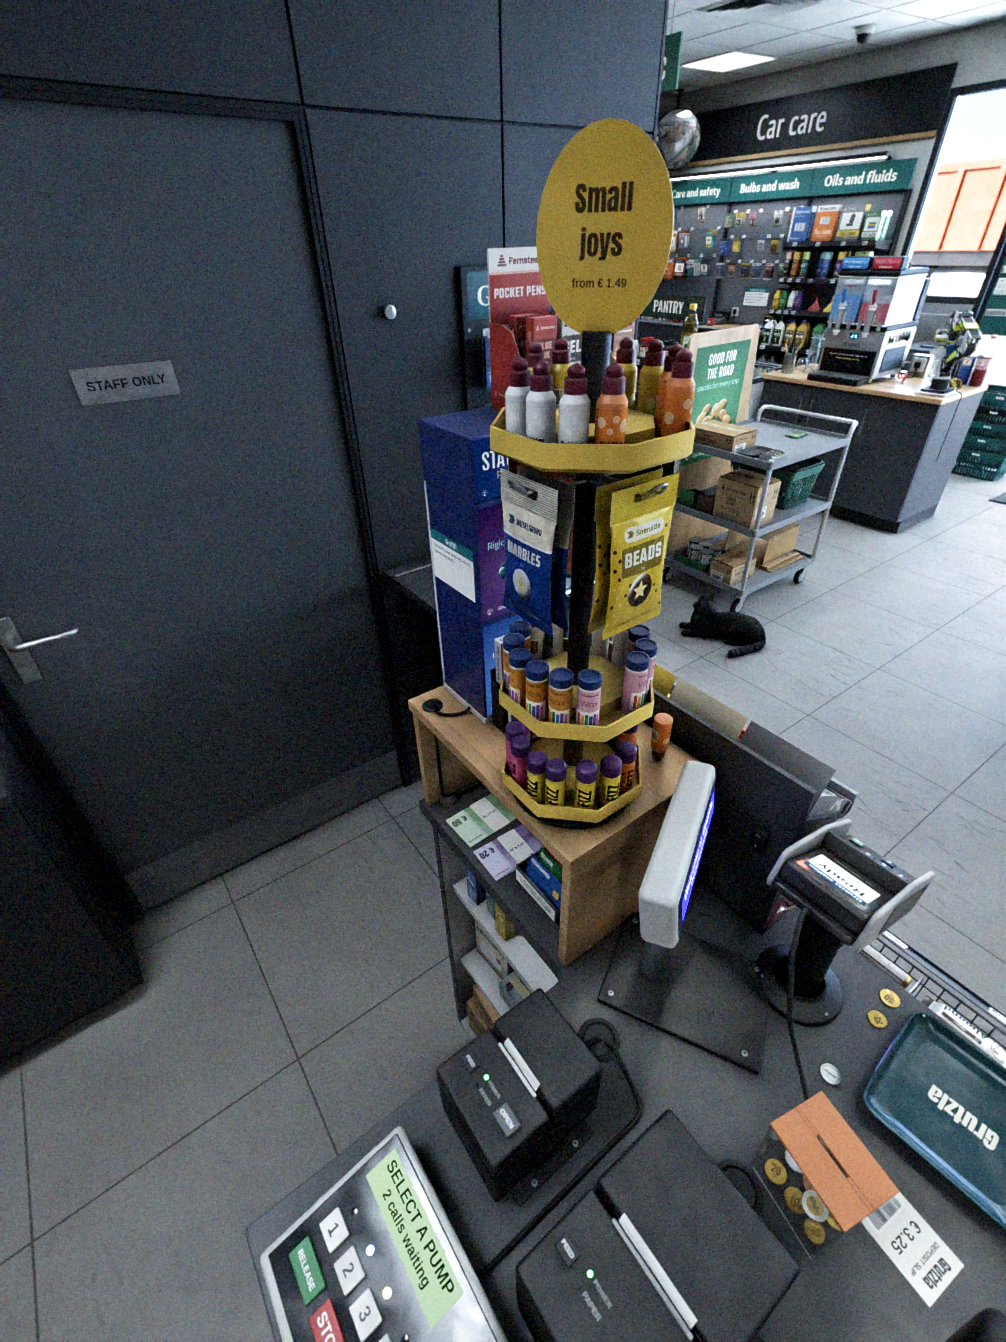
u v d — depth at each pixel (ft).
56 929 5.049
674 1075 2.544
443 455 2.540
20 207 3.847
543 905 3.133
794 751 2.686
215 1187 4.811
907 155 17.404
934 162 17.008
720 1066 2.568
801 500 11.713
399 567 6.505
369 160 4.743
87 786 5.720
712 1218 1.823
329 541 6.012
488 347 5.740
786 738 8.827
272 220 4.603
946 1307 2.010
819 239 18.900
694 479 12.465
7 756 4.804
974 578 12.647
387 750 7.760
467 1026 5.339
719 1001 2.755
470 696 3.177
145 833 6.292
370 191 4.837
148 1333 4.205
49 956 5.125
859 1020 2.707
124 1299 4.338
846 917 2.185
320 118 4.457
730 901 3.152
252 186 4.448
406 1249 1.988
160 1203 4.745
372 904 6.770
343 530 6.046
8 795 4.387
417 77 4.691
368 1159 2.181
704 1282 1.716
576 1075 2.217
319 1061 5.504
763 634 10.687
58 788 5.519
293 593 6.039
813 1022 2.676
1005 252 16.298
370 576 6.410
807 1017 2.687
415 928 6.524
